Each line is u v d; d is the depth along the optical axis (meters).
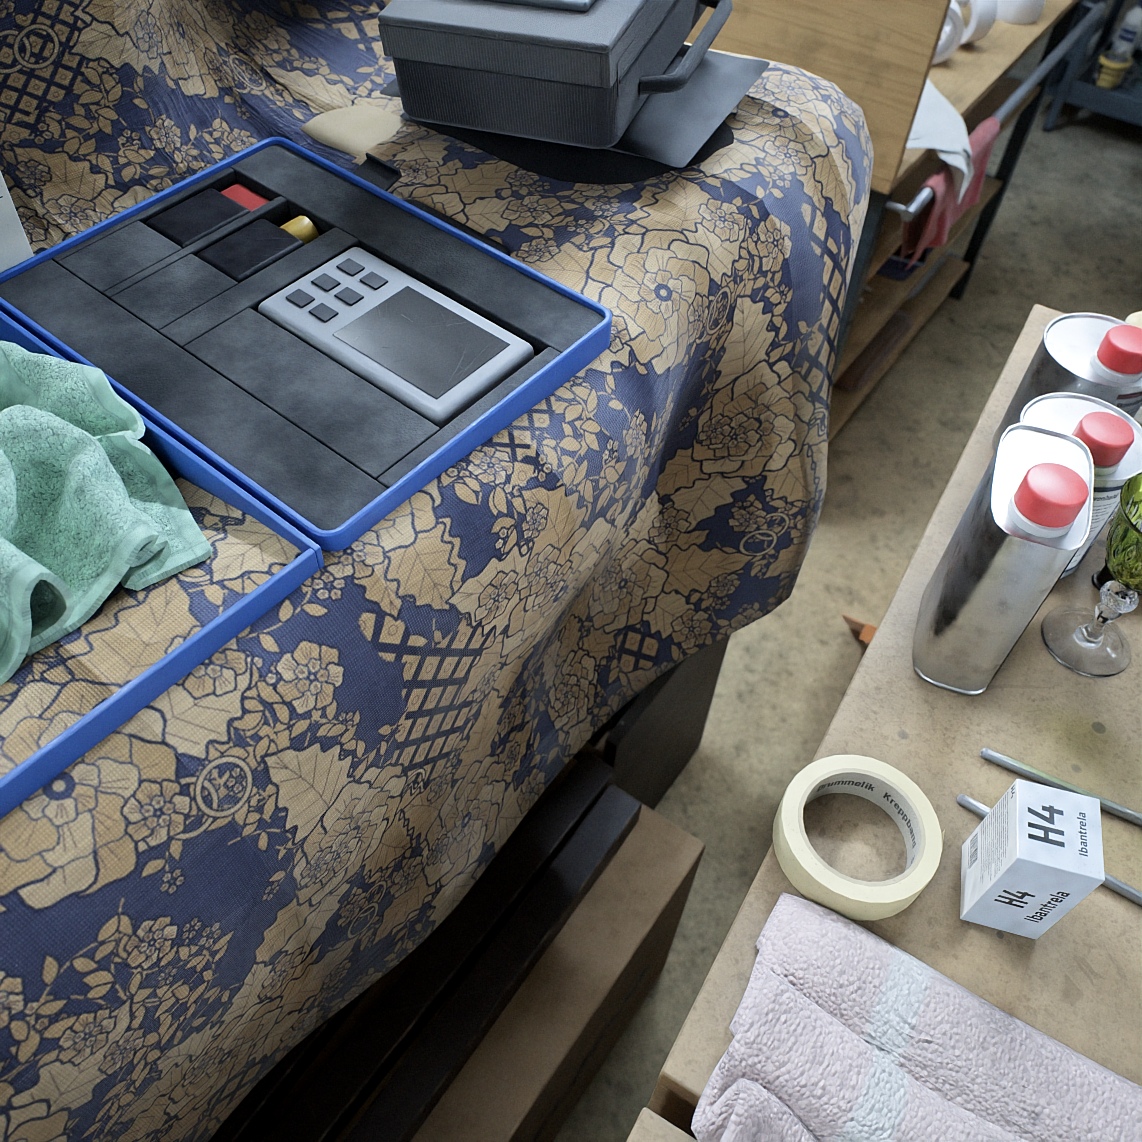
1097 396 0.808
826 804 0.690
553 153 0.779
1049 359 0.823
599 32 0.647
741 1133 0.527
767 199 0.746
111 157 0.759
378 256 0.691
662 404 0.703
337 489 0.552
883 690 0.750
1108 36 3.523
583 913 1.218
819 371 0.847
